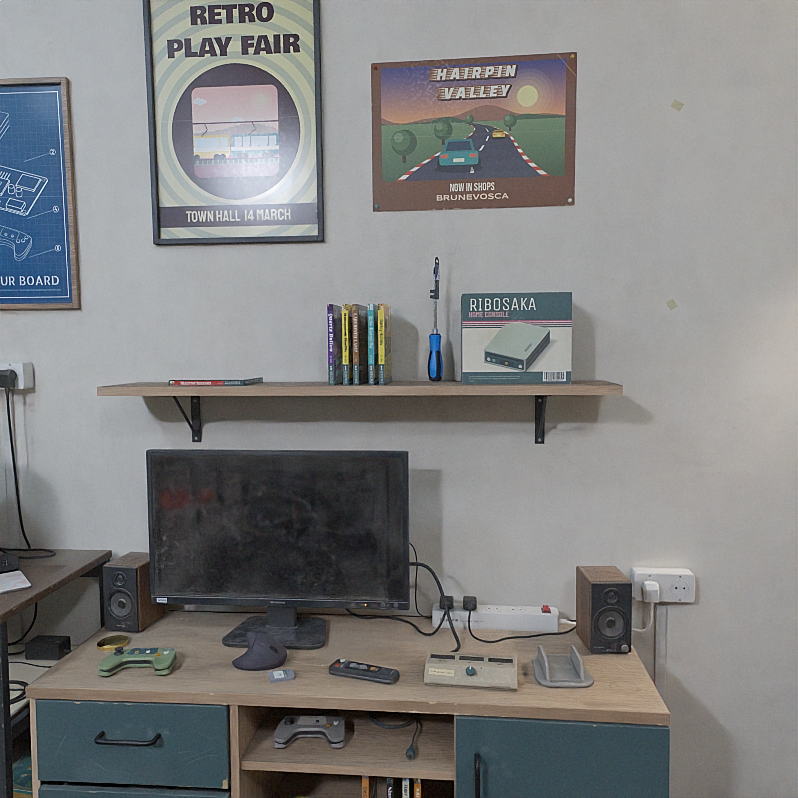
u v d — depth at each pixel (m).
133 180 1.853
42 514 1.952
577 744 1.376
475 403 1.807
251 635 1.556
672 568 1.787
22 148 1.874
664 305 1.741
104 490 1.928
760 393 1.734
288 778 1.811
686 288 1.733
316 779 1.805
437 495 1.835
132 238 1.865
